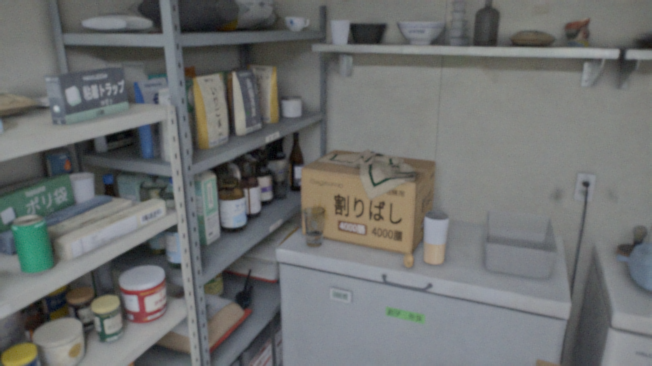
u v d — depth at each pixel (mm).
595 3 1846
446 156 2238
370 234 1915
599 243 1982
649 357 1506
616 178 1993
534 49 1701
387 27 2170
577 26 1713
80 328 1256
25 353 1121
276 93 2056
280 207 2174
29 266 1043
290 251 1914
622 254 1851
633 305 1543
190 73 1986
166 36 1312
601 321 1671
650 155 1923
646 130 1903
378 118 2310
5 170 1393
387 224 1871
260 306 2126
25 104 1171
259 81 2062
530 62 1990
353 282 1846
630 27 1826
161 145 1496
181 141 1398
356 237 1946
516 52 1725
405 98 2232
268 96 2050
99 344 1335
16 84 1393
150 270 1470
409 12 2115
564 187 2081
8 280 1037
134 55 1792
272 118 2078
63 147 1468
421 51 1850
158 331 1403
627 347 1523
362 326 1889
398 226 1854
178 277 1572
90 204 1347
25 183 1400
